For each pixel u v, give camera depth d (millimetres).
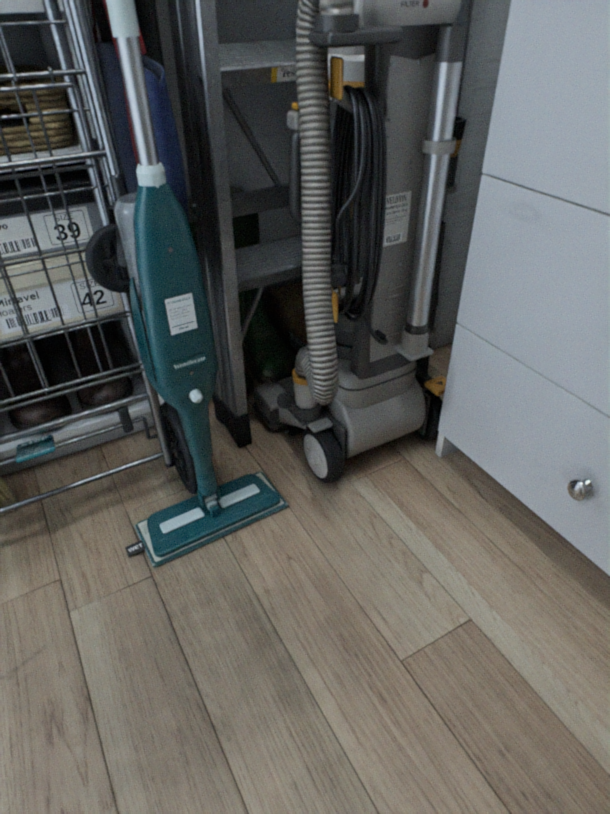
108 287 737
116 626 804
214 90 739
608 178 599
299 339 1343
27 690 732
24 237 834
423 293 839
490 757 661
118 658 766
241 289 928
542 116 645
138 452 1104
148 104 577
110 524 957
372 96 657
